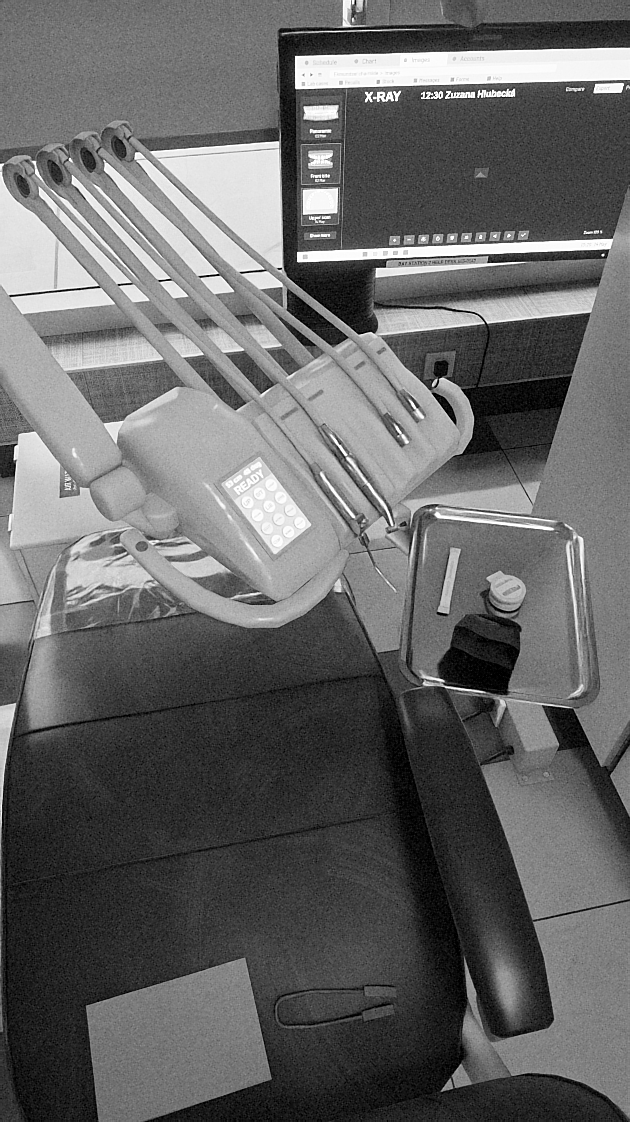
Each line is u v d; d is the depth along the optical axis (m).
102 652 1.102
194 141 1.822
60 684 1.047
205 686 1.031
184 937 0.851
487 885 0.763
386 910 0.872
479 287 2.194
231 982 0.826
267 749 0.958
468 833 0.791
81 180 1.024
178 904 0.867
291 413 0.967
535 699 0.915
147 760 0.948
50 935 0.847
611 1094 1.210
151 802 0.919
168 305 1.048
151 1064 0.781
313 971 0.840
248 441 0.924
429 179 1.121
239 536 0.892
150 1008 0.810
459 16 0.400
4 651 1.766
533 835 1.484
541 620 1.008
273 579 0.897
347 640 1.095
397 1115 0.671
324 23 1.698
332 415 0.991
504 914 0.749
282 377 0.969
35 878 0.874
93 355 1.992
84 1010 0.813
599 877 1.431
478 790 0.821
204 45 1.687
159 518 0.933
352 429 1.000
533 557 1.080
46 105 1.712
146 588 1.245
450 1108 0.666
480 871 0.770
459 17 0.401
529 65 1.021
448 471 2.163
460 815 0.803
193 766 0.943
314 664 1.054
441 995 0.836
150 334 1.021
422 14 1.721
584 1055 1.245
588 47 1.012
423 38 0.988
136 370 1.989
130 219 1.085
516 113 1.064
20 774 0.940
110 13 1.612
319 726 0.977
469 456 2.205
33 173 1.007
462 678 0.950
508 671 0.956
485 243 1.202
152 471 0.925
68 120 1.743
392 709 1.002
